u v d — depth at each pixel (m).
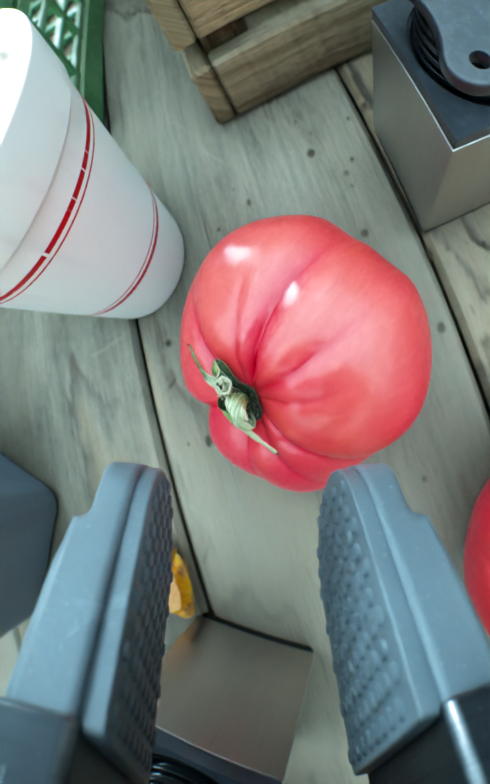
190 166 0.225
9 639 0.168
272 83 0.207
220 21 0.161
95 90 0.256
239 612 0.147
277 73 0.202
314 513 0.154
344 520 0.062
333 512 0.069
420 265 0.172
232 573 0.154
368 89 0.207
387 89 0.146
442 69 0.086
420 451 0.149
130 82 0.264
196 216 0.214
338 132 0.204
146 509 0.055
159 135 0.240
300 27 0.179
